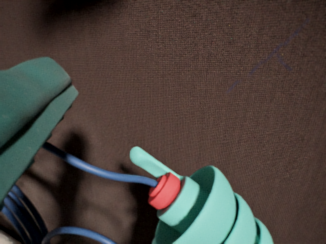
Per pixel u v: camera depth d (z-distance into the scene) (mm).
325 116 86
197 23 85
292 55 81
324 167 95
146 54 96
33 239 85
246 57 85
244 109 94
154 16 88
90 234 65
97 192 144
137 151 69
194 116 102
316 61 79
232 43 84
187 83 96
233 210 58
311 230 110
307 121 89
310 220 108
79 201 154
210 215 52
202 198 61
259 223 65
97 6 93
